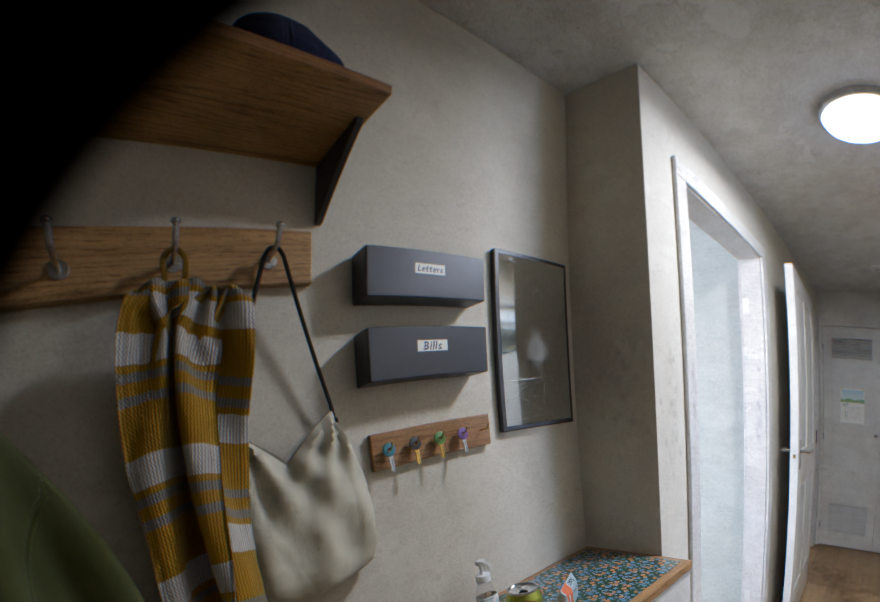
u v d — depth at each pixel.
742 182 1.283
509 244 0.782
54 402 0.186
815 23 0.404
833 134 0.794
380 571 0.739
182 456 0.341
